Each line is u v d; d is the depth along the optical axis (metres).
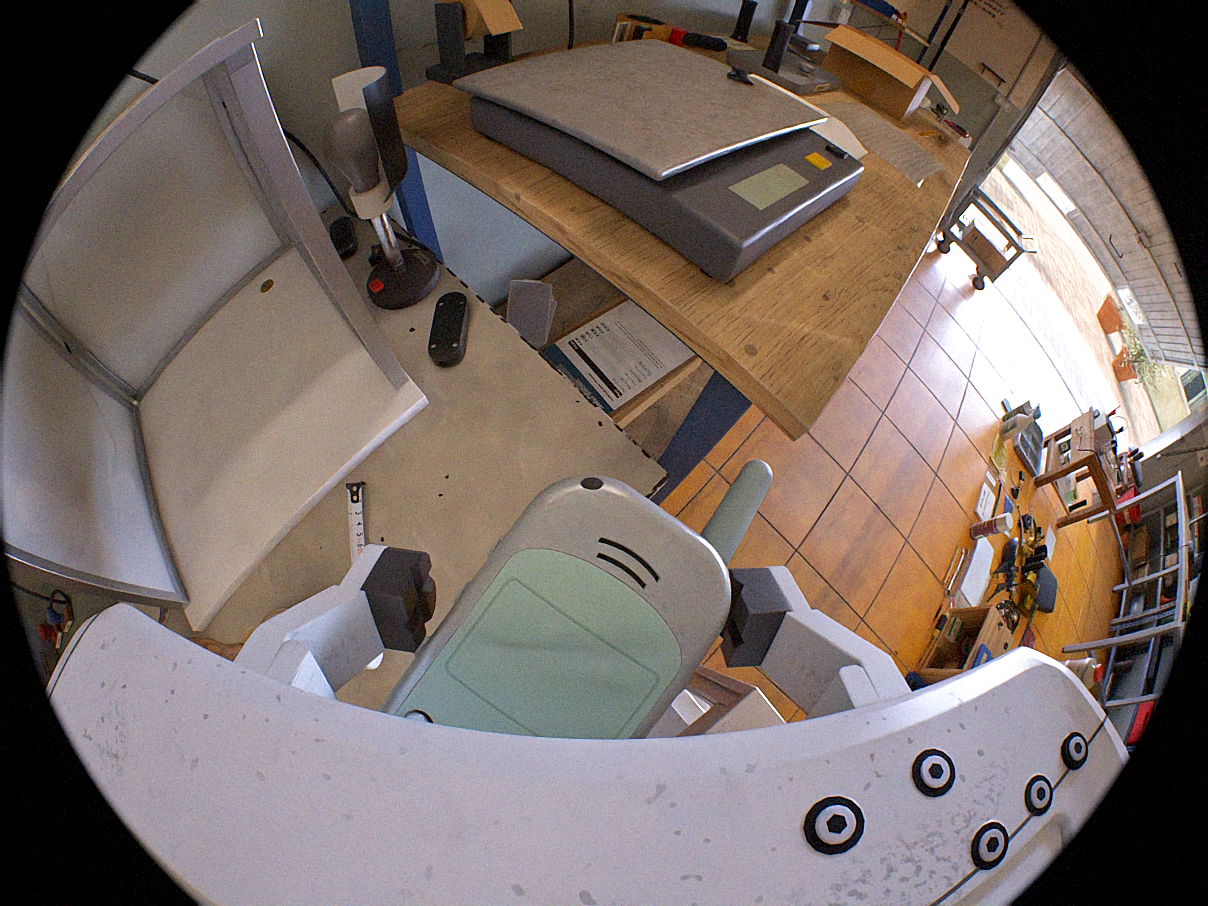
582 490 0.083
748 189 0.263
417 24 0.330
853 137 0.417
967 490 1.282
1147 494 0.799
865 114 0.525
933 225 0.388
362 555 0.080
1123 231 0.811
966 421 1.401
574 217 0.300
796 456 1.250
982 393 1.479
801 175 0.285
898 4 0.797
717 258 0.259
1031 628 1.090
